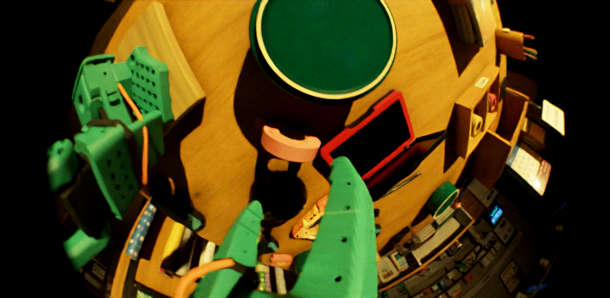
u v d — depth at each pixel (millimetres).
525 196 1617
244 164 170
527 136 158
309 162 191
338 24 81
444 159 282
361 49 94
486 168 299
